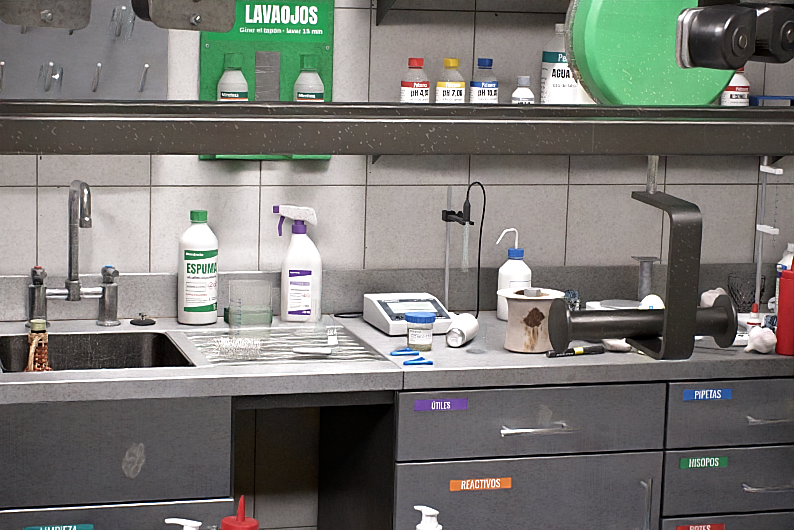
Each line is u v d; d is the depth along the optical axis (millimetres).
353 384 3684
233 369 3666
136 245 4150
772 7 1104
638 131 1311
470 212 4358
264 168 4203
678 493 3926
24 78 4010
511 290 3956
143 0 1522
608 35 1655
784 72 4527
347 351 3878
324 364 3737
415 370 3716
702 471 3933
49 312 4098
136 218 4140
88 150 1206
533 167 4384
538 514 3843
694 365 3887
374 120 1257
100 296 4056
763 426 3957
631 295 4484
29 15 1500
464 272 4355
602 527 3888
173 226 4166
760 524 3993
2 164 4040
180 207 4164
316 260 4148
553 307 1722
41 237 4088
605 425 3853
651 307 3902
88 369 3989
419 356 3842
